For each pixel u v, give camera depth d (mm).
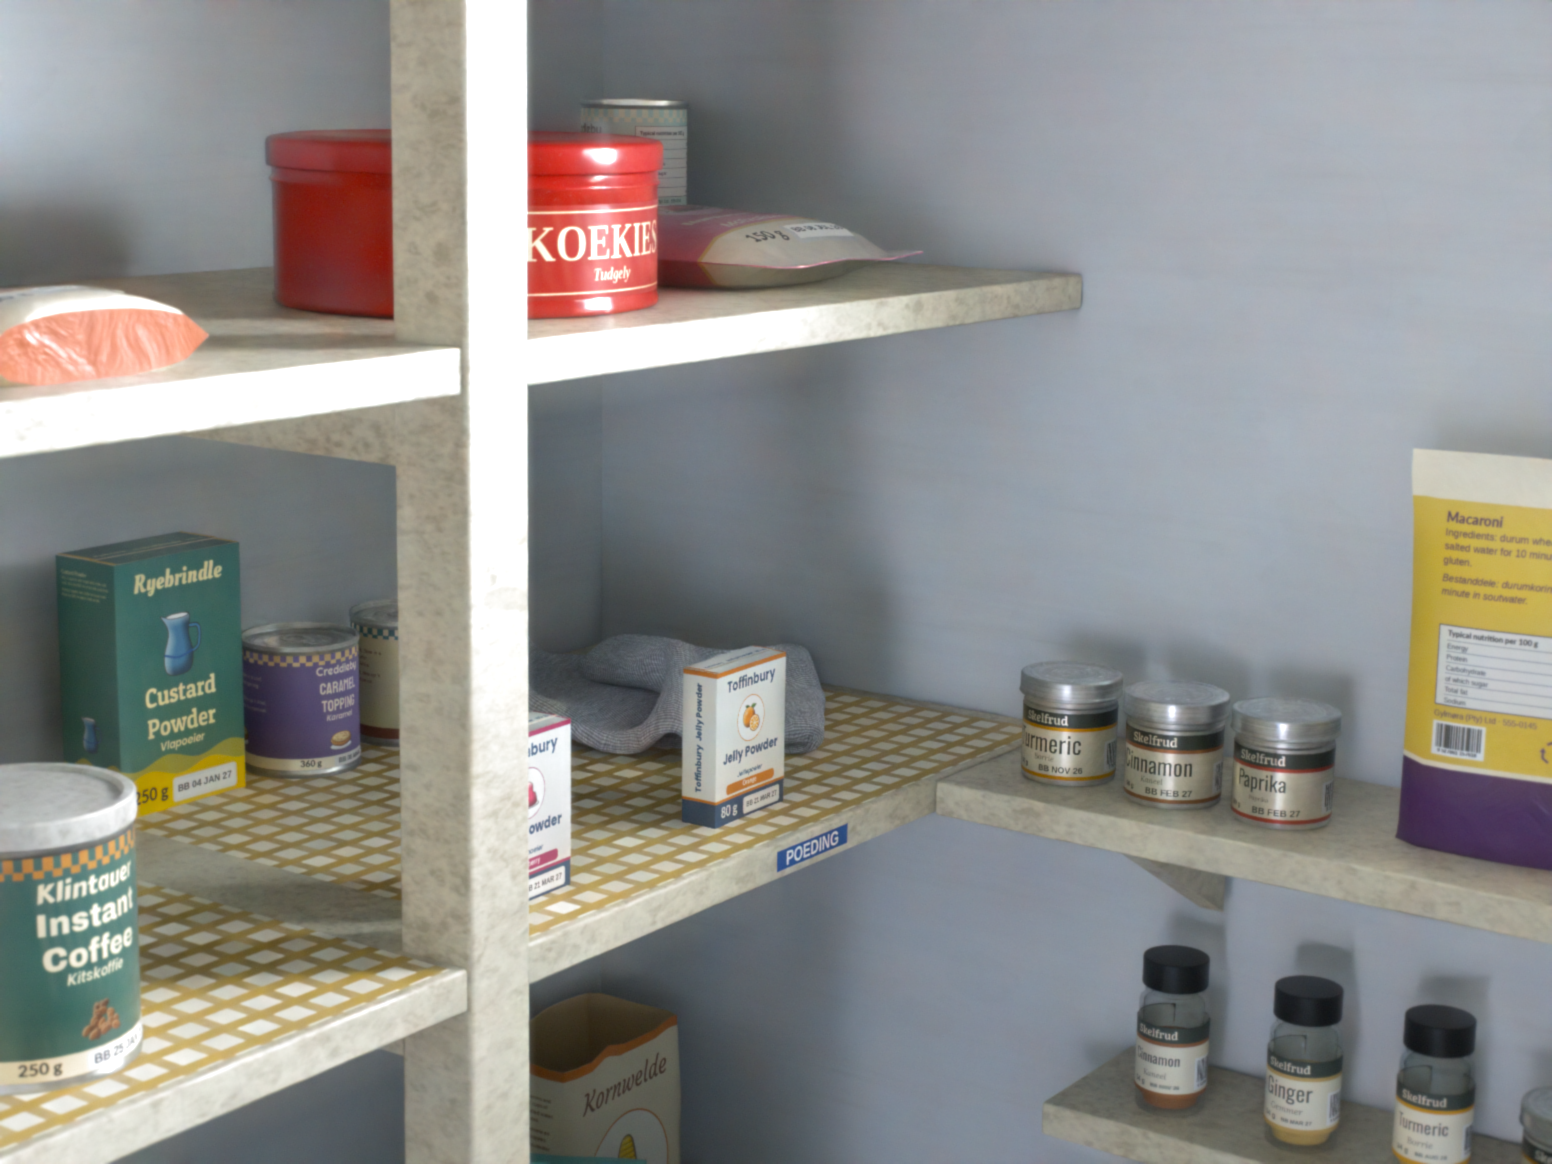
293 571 1659
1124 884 1700
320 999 1188
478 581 1197
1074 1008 1738
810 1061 1878
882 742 1655
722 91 1791
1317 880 1430
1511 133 1473
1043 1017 1754
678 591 1882
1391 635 1563
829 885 1843
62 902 1066
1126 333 1637
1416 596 1436
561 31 1806
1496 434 1506
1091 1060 1736
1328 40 1529
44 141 1455
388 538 1728
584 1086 1778
